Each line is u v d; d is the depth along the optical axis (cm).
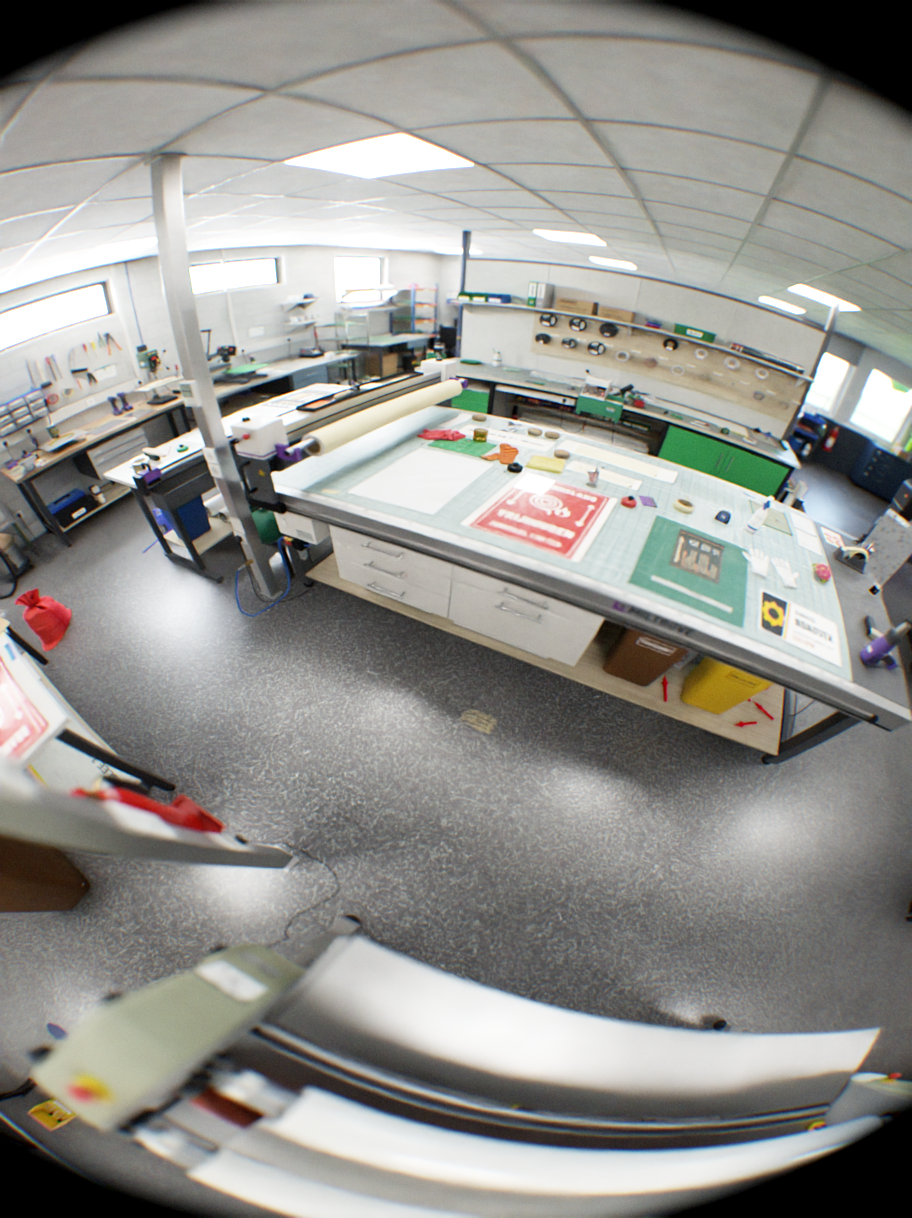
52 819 38.8
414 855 146.2
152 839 60.8
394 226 254.6
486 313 350.2
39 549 289.1
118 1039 17.2
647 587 135.1
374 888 135.0
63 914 101.6
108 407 301.4
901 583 283.0
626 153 54.6
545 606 161.0
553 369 373.3
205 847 79.3
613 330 302.8
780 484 276.5
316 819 156.0
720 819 149.7
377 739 185.1
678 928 113.6
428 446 210.2
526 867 141.8
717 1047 30.4
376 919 125.0
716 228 114.8
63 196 44.5
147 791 83.0
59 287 174.7
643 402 296.7
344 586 234.2
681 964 99.7
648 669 175.9
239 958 58.4
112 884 120.0
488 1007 49.2
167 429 376.0
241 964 55.8
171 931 109.5
